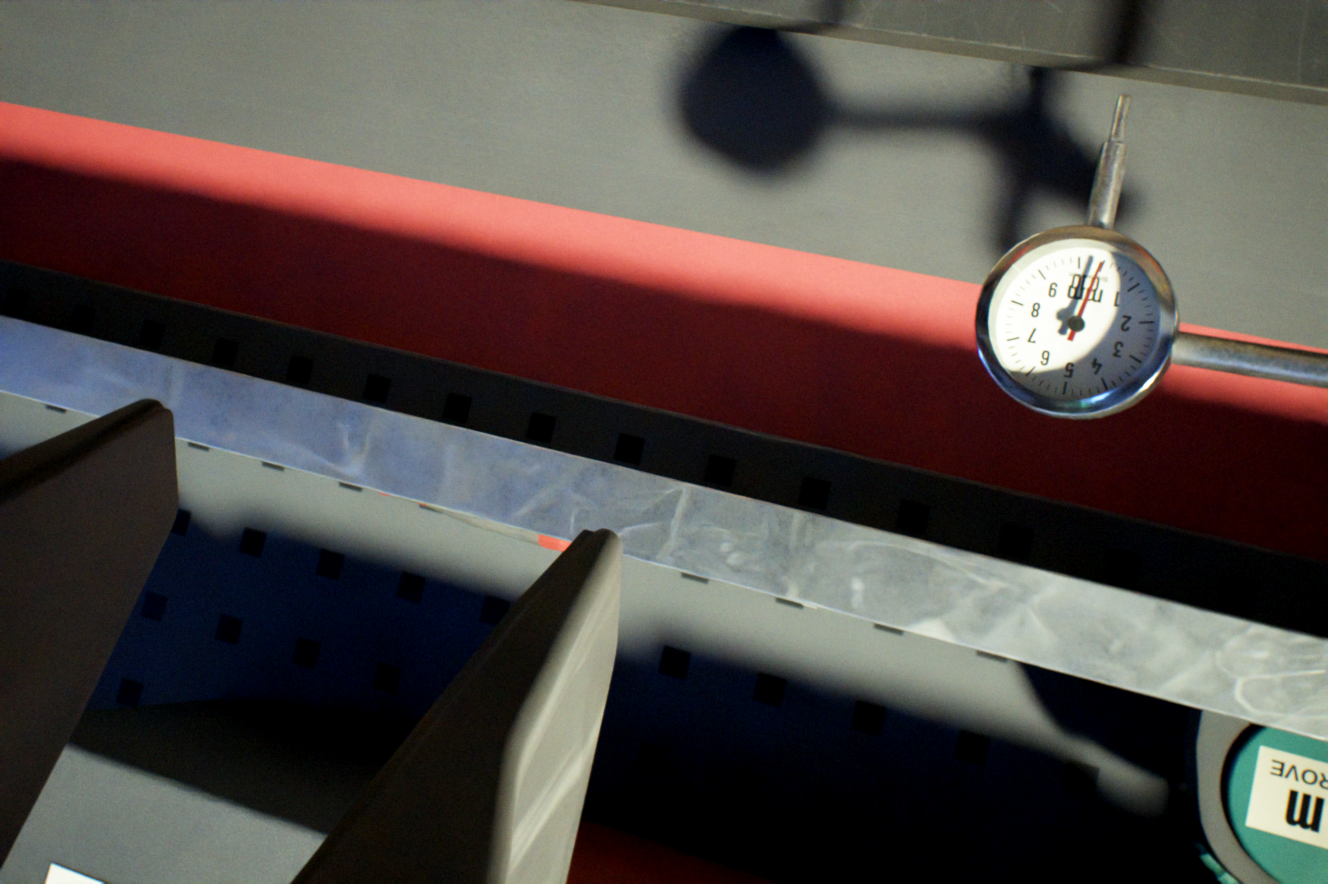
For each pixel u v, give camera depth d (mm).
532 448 518
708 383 653
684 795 589
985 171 637
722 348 655
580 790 119
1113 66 606
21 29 797
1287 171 603
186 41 766
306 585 652
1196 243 607
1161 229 612
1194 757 478
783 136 666
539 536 555
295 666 646
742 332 654
